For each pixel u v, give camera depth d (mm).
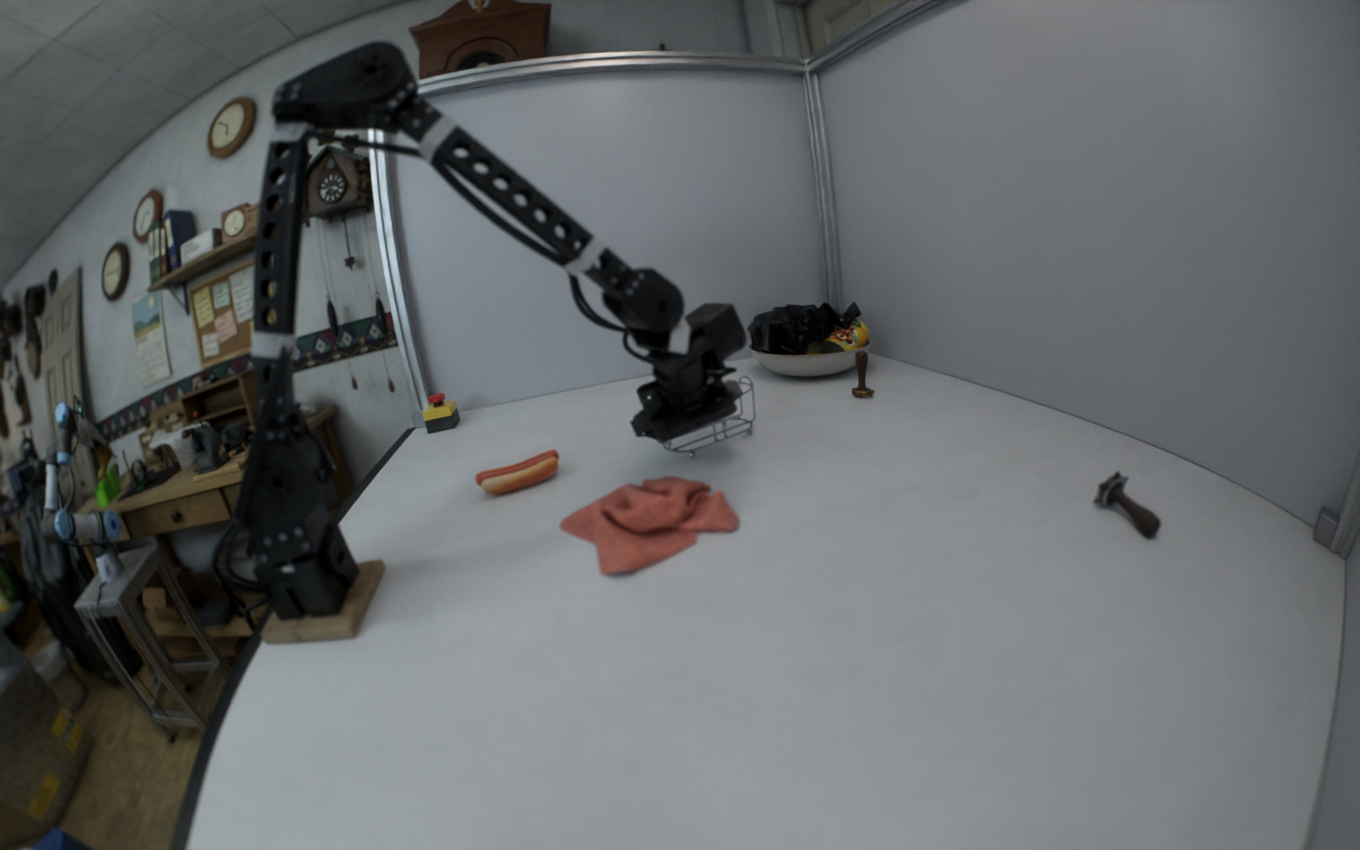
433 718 275
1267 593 169
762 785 221
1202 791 76
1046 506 436
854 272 1211
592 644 354
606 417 935
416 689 301
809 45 1284
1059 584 322
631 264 1146
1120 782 134
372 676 309
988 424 674
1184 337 415
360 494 691
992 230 737
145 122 583
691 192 1131
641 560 445
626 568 432
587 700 297
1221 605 205
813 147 1163
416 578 452
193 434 740
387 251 934
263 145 1035
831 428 744
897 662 295
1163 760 125
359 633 361
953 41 634
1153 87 305
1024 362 742
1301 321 185
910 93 806
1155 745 141
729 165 1135
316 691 281
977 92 644
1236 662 143
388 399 1484
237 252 1088
